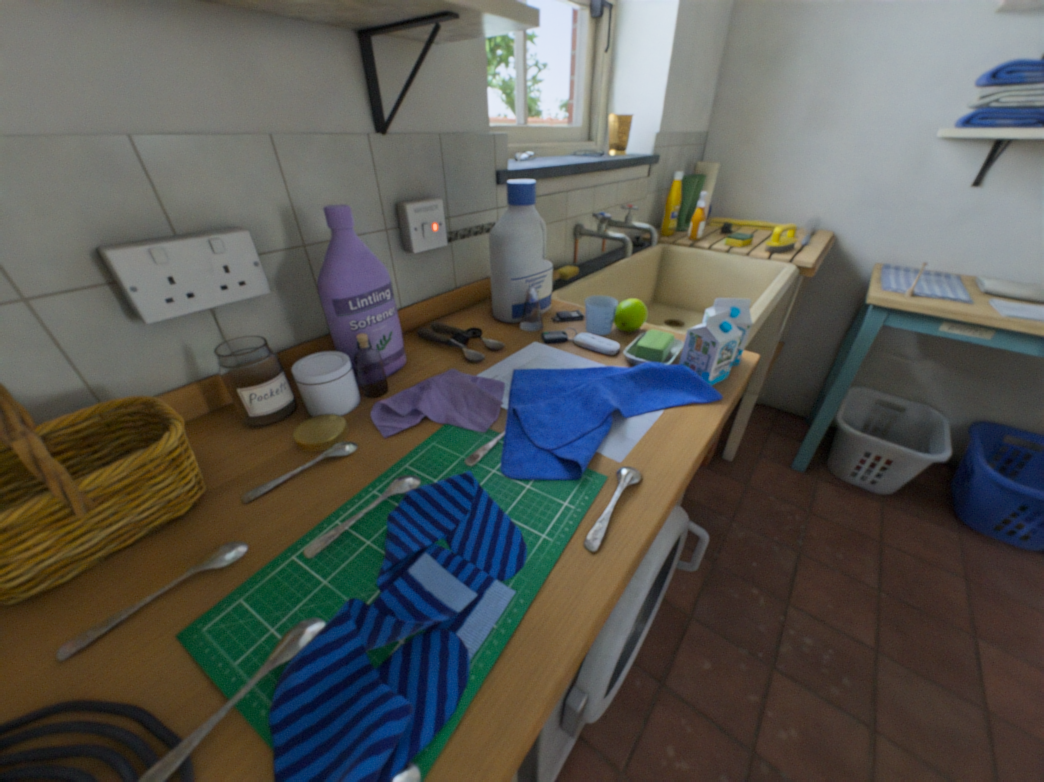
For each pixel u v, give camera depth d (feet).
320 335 2.286
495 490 1.527
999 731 3.262
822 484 5.534
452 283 2.944
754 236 5.218
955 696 3.462
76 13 1.303
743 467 5.810
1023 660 3.705
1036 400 5.047
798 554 4.626
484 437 1.790
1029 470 5.182
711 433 1.830
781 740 3.211
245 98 1.704
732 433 5.700
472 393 2.014
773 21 5.007
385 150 2.221
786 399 6.906
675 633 3.891
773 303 3.403
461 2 1.541
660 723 3.301
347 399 1.918
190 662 1.039
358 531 1.370
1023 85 3.744
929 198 4.853
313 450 1.717
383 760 0.826
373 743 0.835
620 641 2.038
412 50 2.182
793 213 5.724
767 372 5.639
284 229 1.961
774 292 3.553
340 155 2.048
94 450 1.461
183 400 1.851
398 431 1.819
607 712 3.363
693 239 4.998
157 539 1.350
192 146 1.604
